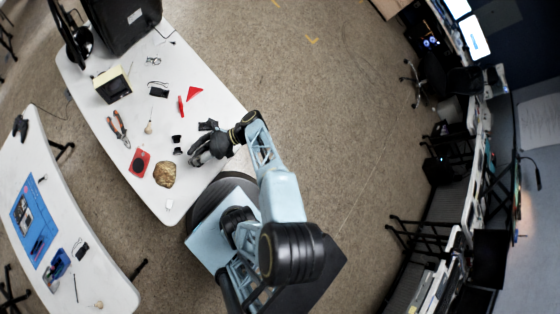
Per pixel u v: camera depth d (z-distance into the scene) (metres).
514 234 1.095
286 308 0.526
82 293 0.679
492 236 1.081
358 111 2.153
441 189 2.424
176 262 1.426
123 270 1.262
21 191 0.561
